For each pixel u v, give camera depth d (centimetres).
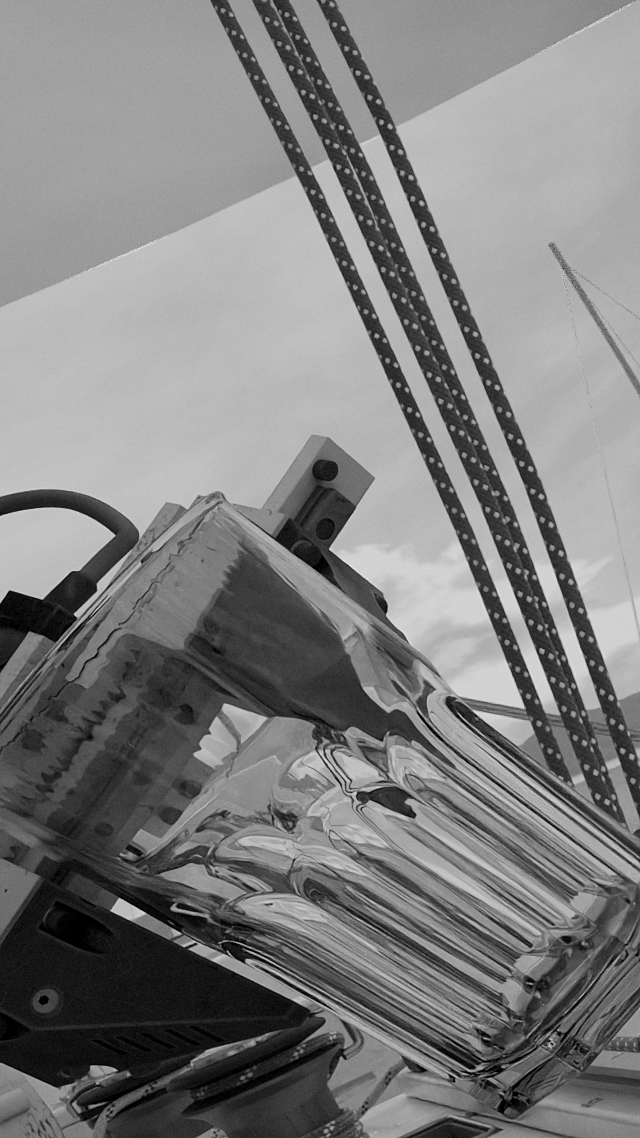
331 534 48.8
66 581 54.6
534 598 110.7
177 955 42.3
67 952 43.1
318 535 48.5
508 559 110.9
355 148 124.2
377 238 114.6
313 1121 143.7
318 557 46.2
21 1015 42.7
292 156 123.8
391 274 114.2
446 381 120.8
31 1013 42.7
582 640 110.4
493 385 113.2
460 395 120.4
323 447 48.9
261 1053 142.1
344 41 117.5
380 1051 287.7
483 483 111.8
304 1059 144.1
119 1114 175.4
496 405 113.1
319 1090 145.3
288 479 48.8
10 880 44.5
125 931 42.9
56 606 51.4
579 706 115.8
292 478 48.8
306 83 116.5
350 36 117.6
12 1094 62.3
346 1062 286.8
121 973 42.5
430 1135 175.0
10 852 45.9
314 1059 143.5
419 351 113.3
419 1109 190.4
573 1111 134.1
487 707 398.4
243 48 125.3
